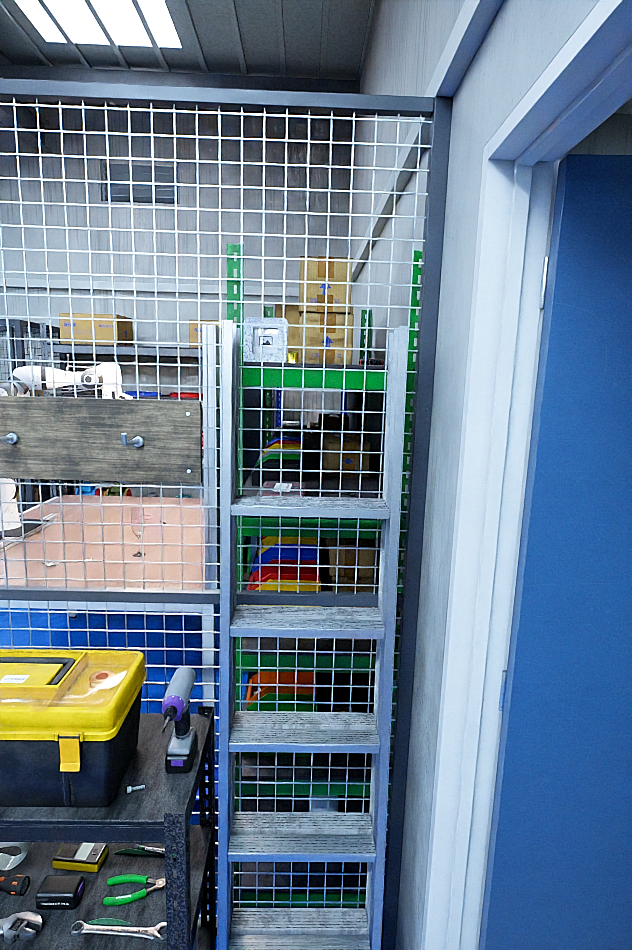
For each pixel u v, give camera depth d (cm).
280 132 409.6
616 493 101.5
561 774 112.7
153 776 121.6
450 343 117.0
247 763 166.3
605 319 95.9
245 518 146.5
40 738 106.7
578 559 104.1
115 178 419.3
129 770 123.2
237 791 161.7
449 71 110.0
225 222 420.6
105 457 132.7
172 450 132.7
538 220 97.5
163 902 128.3
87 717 106.3
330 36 312.1
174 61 341.9
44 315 430.5
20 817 109.5
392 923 160.3
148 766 124.6
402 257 179.0
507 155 93.5
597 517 102.5
